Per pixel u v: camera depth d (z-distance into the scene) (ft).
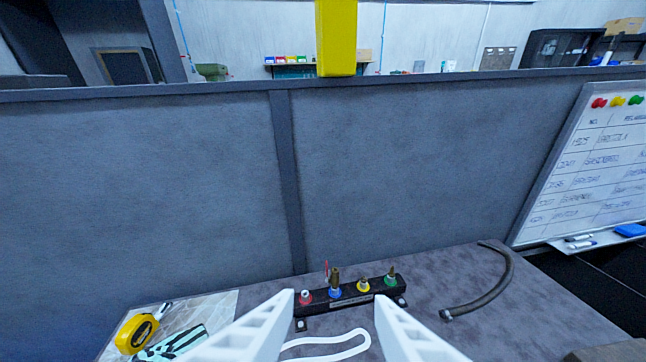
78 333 2.083
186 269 1.983
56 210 1.516
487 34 10.242
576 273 2.805
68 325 2.013
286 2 8.215
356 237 2.227
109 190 1.524
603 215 2.847
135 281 1.932
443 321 1.727
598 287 2.613
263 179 1.719
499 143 2.026
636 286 2.989
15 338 1.961
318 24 1.294
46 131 1.294
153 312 1.881
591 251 3.287
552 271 3.070
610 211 2.835
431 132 1.825
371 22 9.073
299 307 1.695
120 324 1.802
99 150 1.396
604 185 2.543
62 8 7.139
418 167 1.968
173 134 1.439
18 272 1.673
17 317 1.861
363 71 9.910
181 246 1.857
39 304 1.845
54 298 1.846
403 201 2.125
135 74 7.816
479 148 2.006
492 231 2.644
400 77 1.536
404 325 0.206
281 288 2.055
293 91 1.463
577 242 2.838
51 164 1.379
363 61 8.999
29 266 1.668
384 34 9.378
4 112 1.215
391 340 0.202
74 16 7.278
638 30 10.708
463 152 1.991
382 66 9.973
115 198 1.558
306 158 1.709
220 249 1.954
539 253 3.006
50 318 1.935
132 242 1.747
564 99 1.940
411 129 1.774
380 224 2.209
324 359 1.522
